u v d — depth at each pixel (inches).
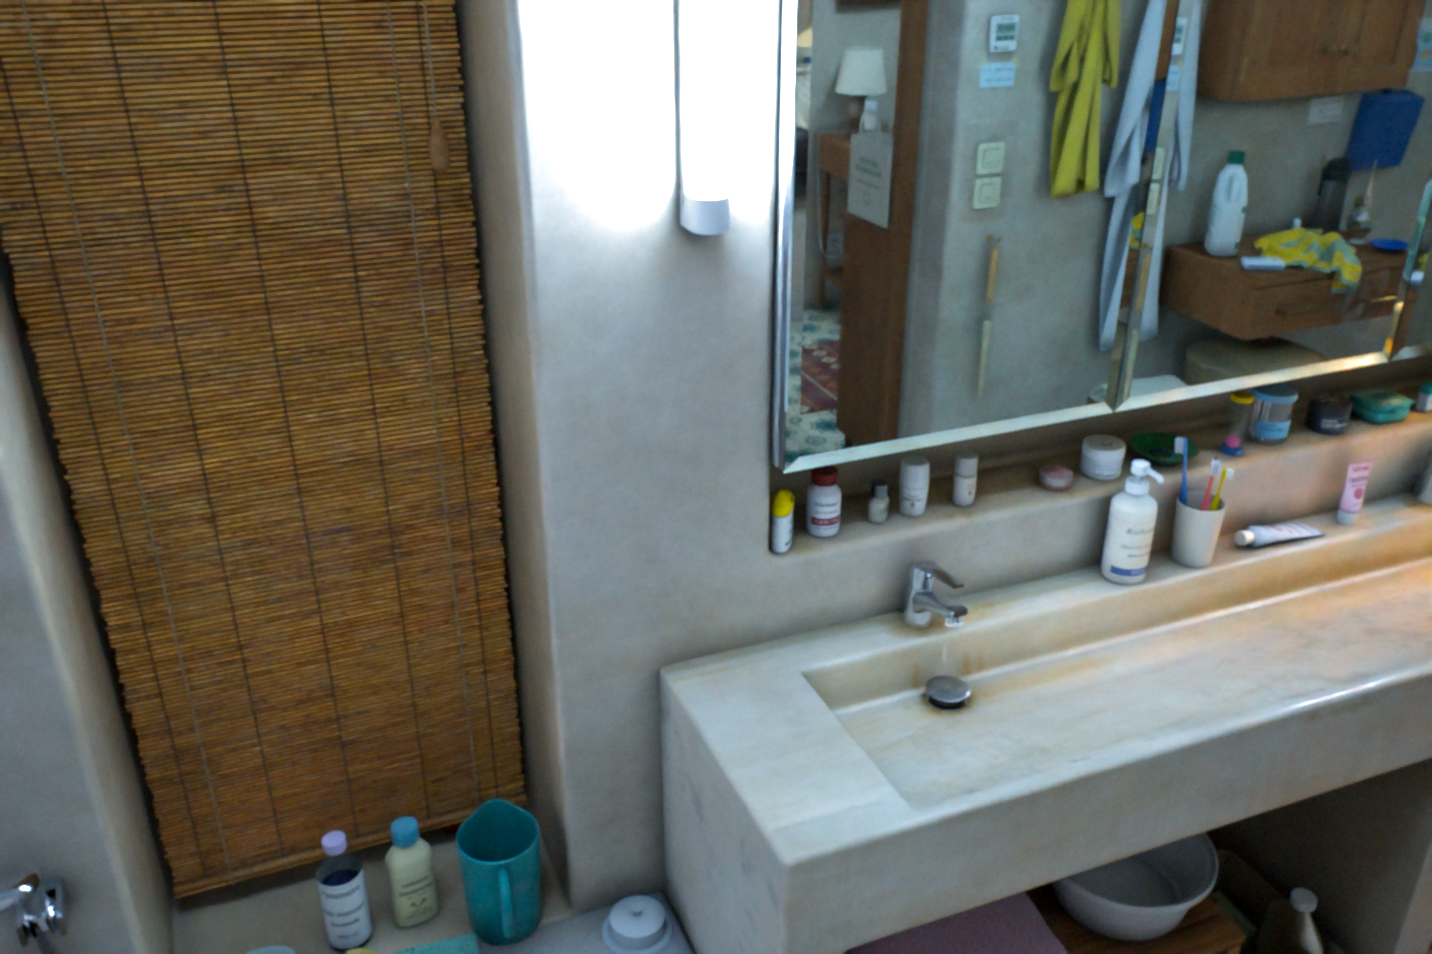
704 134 52.40
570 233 54.16
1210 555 74.95
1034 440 76.84
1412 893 75.36
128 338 56.93
